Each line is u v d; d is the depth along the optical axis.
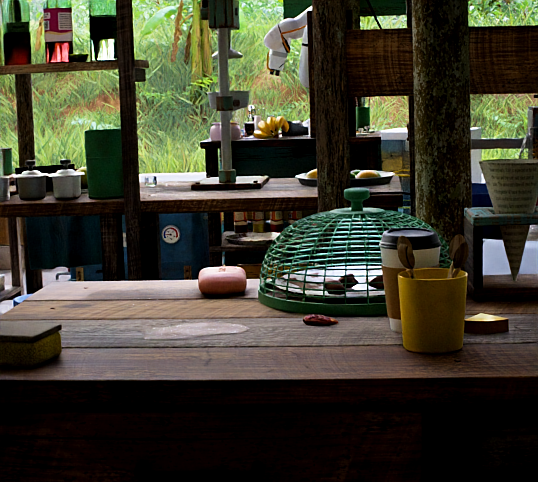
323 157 2.693
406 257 1.112
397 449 1.062
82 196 3.017
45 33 2.867
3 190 2.959
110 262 2.892
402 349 1.153
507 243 1.408
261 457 1.076
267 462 1.076
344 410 1.063
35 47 17.022
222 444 1.078
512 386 1.033
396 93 2.676
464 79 1.578
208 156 4.725
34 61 17.045
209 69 16.392
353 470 1.069
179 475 1.048
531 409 1.062
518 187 1.375
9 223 5.460
